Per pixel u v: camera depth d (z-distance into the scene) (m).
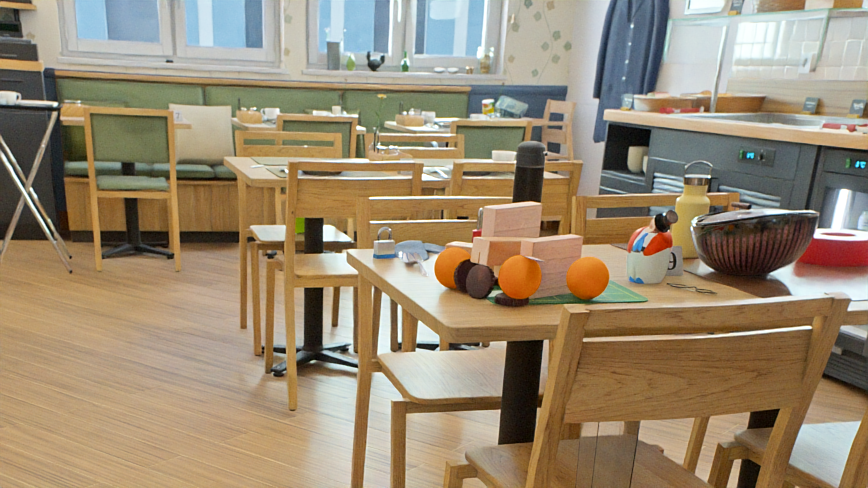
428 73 7.371
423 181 3.820
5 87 6.361
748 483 2.446
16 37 6.518
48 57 6.787
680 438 3.596
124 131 5.719
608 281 1.933
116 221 6.720
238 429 3.541
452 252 1.994
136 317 4.965
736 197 2.855
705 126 4.810
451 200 2.680
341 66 7.346
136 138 5.750
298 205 3.519
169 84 6.950
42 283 5.569
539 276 1.864
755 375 1.659
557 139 7.408
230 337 4.687
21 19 6.683
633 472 1.969
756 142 4.503
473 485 3.140
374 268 2.203
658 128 5.227
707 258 2.191
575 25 7.515
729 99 5.361
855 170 3.979
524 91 7.595
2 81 6.314
